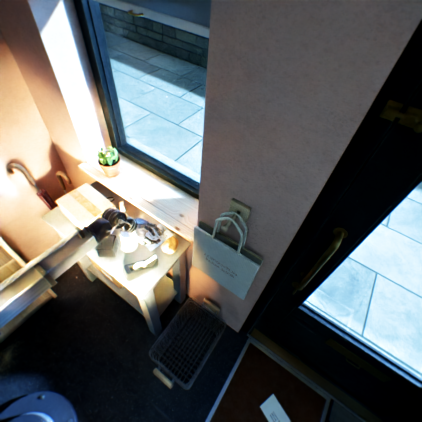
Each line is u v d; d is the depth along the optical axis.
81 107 1.291
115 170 1.398
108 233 0.925
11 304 0.715
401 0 0.398
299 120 0.609
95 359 1.593
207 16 0.745
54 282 0.812
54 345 1.623
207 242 1.068
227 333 1.758
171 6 0.789
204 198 1.030
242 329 1.764
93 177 1.442
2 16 1.075
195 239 1.114
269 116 0.648
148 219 1.405
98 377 1.535
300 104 0.585
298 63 0.536
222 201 0.973
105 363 1.584
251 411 1.489
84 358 1.592
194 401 1.500
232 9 0.546
